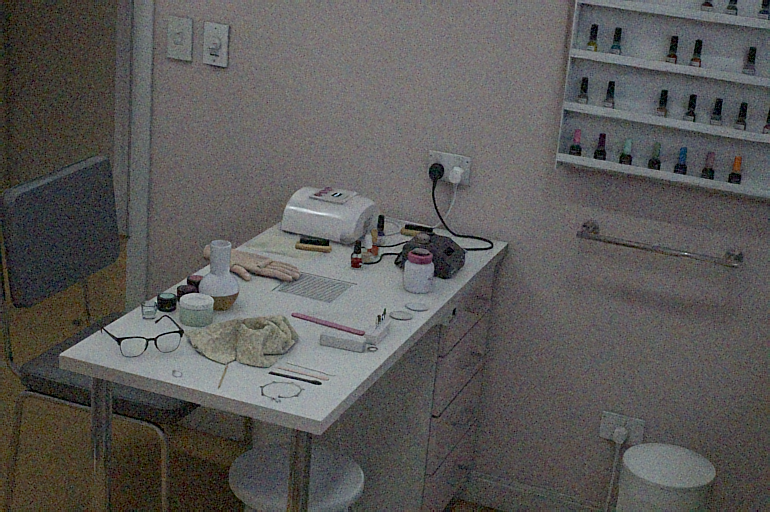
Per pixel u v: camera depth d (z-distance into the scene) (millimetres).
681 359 3534
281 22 3670
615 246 3512
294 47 3677
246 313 3002
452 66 3533
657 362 3559
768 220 3355
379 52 3594
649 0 3304
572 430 3700
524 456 3774
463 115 3560
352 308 3083
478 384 3705
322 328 2959
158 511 3669
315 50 3658
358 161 3704
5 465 3829
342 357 2824
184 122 3862
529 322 3657
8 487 3489
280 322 2824
